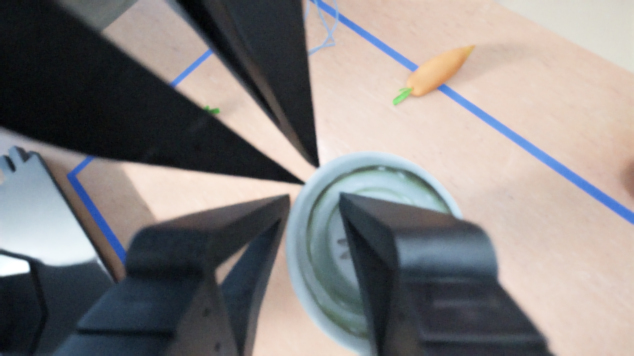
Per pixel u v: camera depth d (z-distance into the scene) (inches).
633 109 13.33
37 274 13.95
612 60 14.04
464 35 15.90
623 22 12.69
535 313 11.69
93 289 13.26
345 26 17.42
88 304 13.09
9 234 14.93
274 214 4.00
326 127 15.67
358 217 3.30
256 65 2.09
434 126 14.68
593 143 13.19
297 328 13.01
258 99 2.99
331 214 5.07
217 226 2.35
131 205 16.29
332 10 17.93
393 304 2.14
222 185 15.70
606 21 13.11
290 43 2.14
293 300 13.38
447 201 5.08
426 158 14.27
